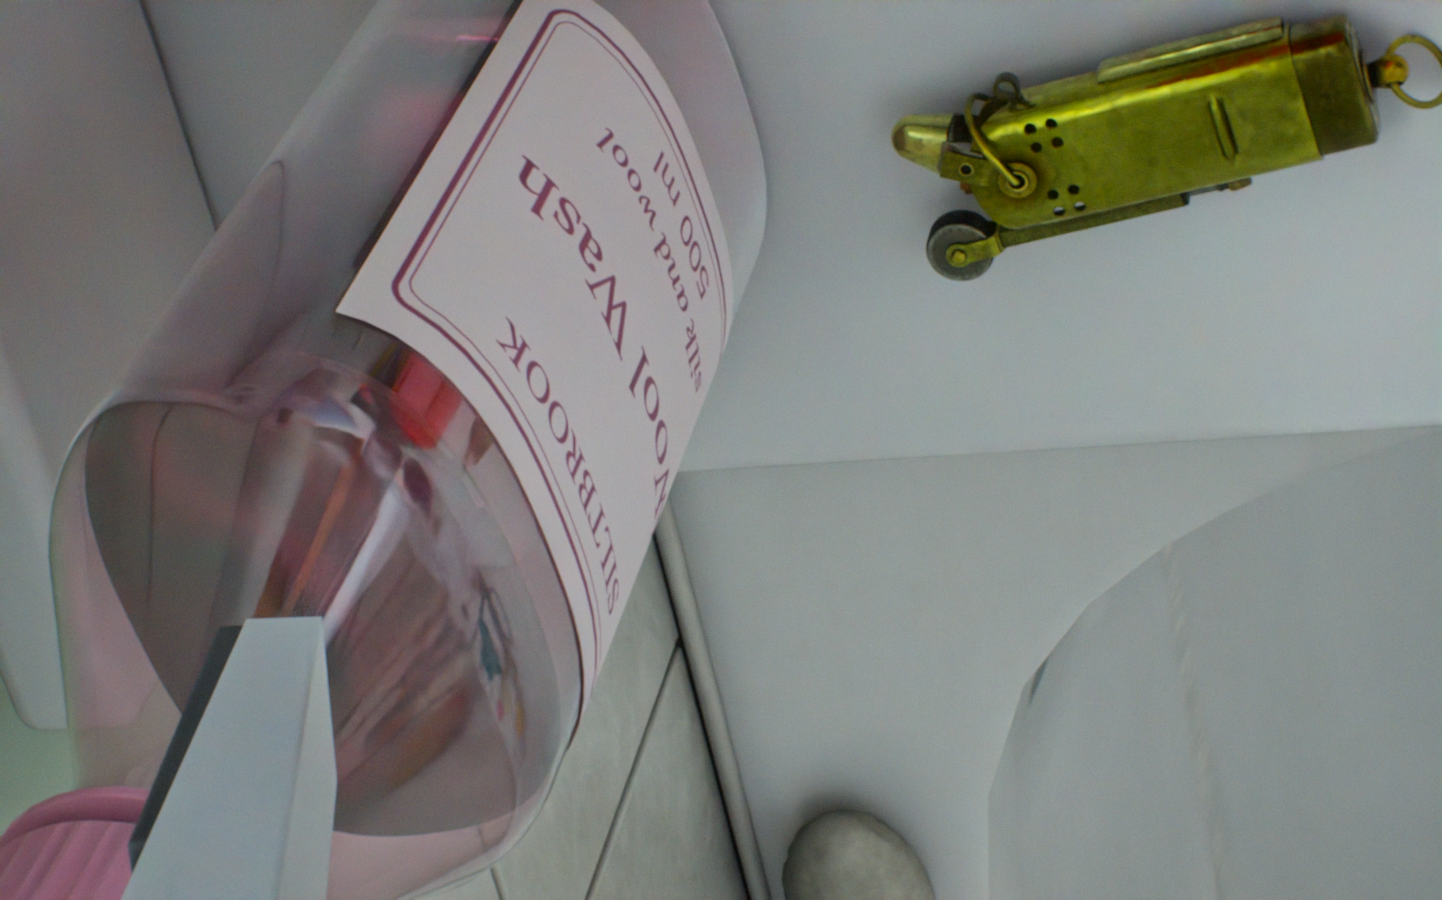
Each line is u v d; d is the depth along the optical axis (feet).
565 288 1.190
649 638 2.575
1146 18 1.397
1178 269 1.467
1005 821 2.797
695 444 1.582
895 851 2.678
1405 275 1.445
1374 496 3.962
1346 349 1.474
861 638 2.633
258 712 0.618
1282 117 1.365
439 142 1.194
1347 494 3.936
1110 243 1.466
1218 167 1.386
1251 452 2.449
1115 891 3.278
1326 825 4.033
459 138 1.200
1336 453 2.442
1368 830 4.097
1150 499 2.494
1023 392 1.524
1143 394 1.511
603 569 1.180
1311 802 4.018
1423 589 4.061
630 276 1.252
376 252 1.120
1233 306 1.473
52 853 0.933
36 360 1.362
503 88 1.240
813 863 2.681
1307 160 1.378
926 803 2.725
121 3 1.466
